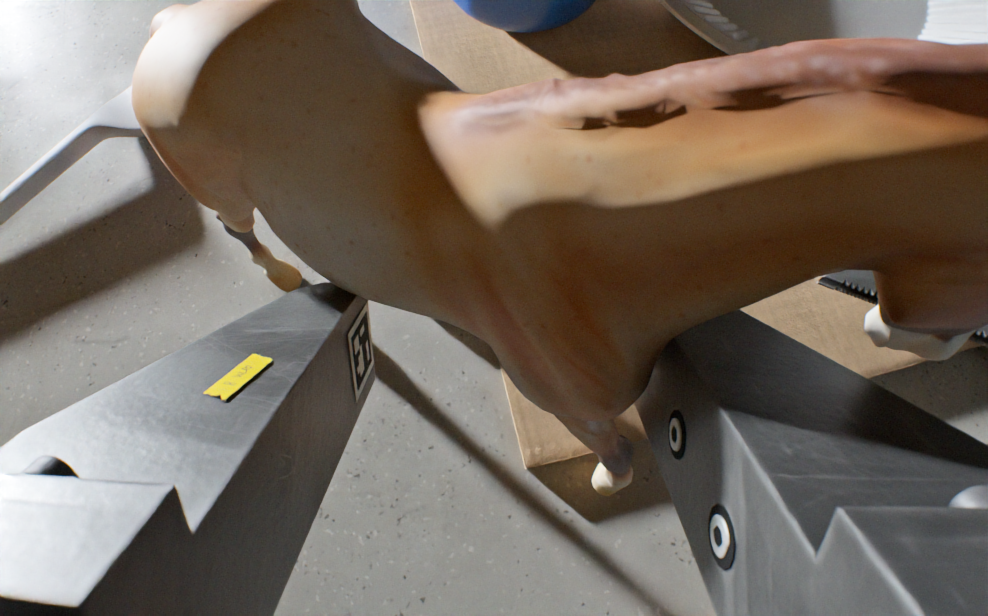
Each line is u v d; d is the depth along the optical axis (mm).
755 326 91
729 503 63
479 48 248
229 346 85
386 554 172
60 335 204
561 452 179
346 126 84
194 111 87
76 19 275
